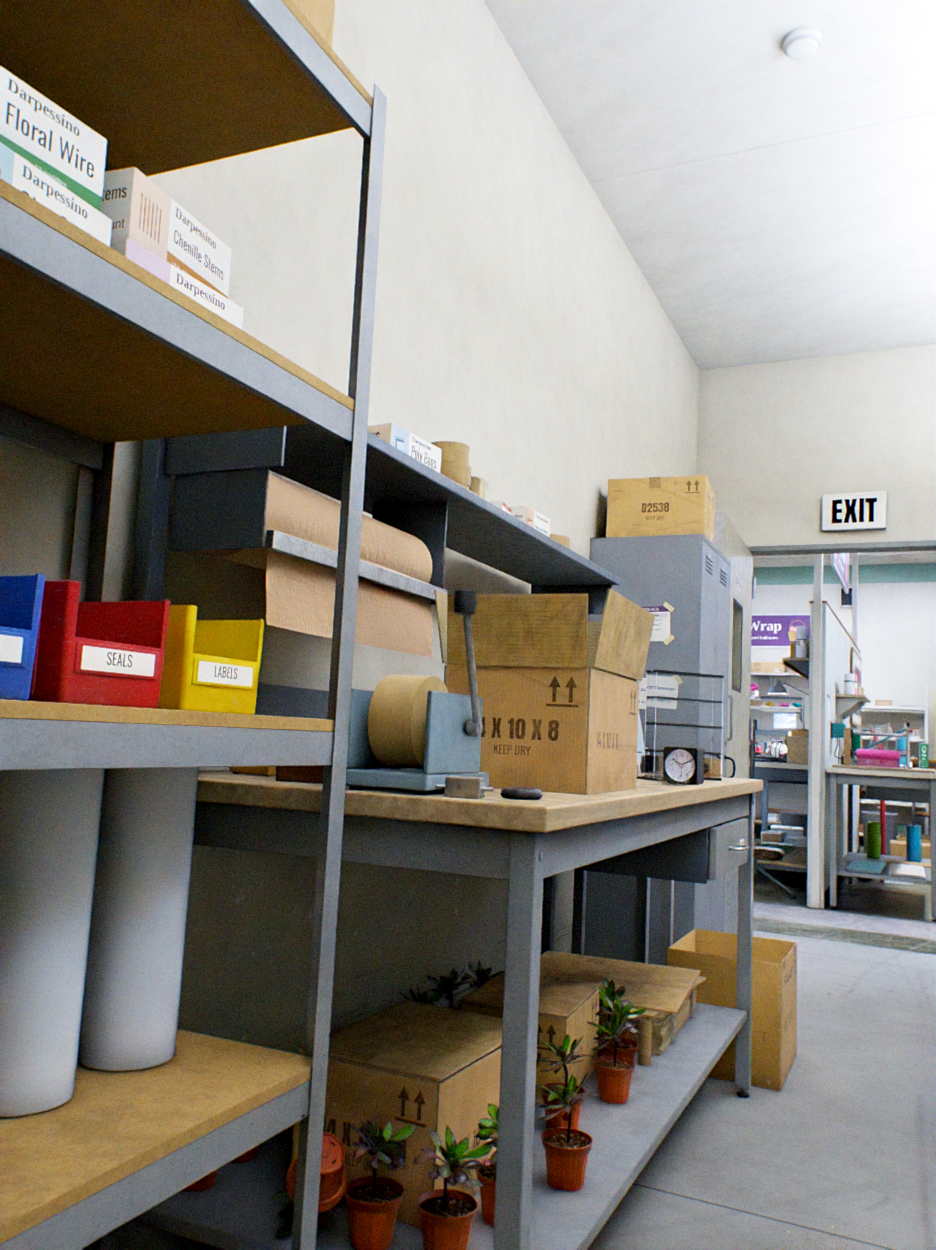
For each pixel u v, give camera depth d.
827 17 3.076
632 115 3.581
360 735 1.511
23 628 0.990
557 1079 2.081
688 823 2.230
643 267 4.701
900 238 4.342
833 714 7.185
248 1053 1.325
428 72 2.733
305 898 2.191
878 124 3.575
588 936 3.839
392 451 1.887
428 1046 1.714
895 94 3.414
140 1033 1.246
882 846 7.979
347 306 2.351
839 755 7.645
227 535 1.634
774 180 3.944
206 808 1.582
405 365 2.611
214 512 1.651
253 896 2.023
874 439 5.488
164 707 1.181
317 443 1.817
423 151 2.706
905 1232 2.147
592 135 3.707
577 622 1.690
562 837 1.464
